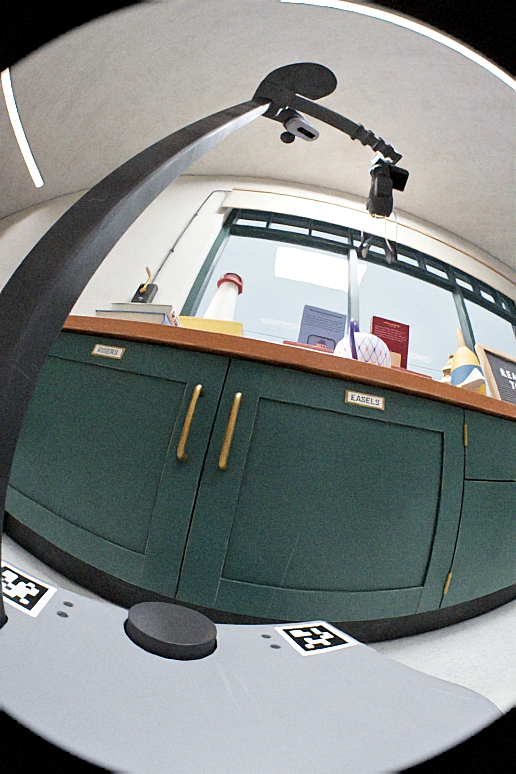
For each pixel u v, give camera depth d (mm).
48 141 1237
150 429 428
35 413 427
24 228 1860
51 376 458
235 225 1749
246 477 406
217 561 349
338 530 376
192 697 69
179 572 341
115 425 428
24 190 1811
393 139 1236
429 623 325
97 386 453
